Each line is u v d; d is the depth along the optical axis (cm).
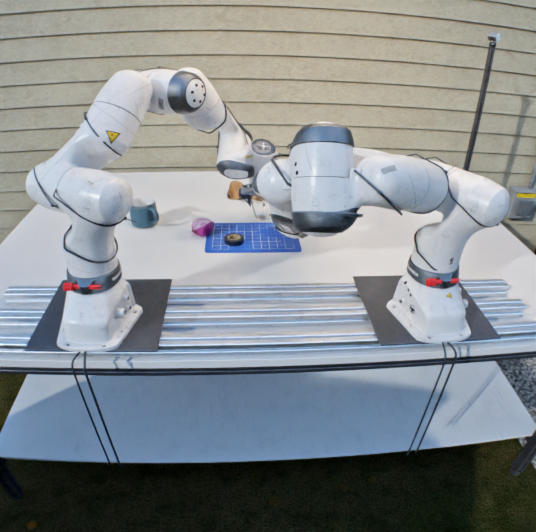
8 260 132.6
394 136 219.3
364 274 133.7
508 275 136.1
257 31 186.7
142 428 139.0
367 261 140.5
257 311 110.2
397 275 125.3
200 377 160.9
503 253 148.8
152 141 209.4
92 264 92.4
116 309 97.5
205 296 116.1
